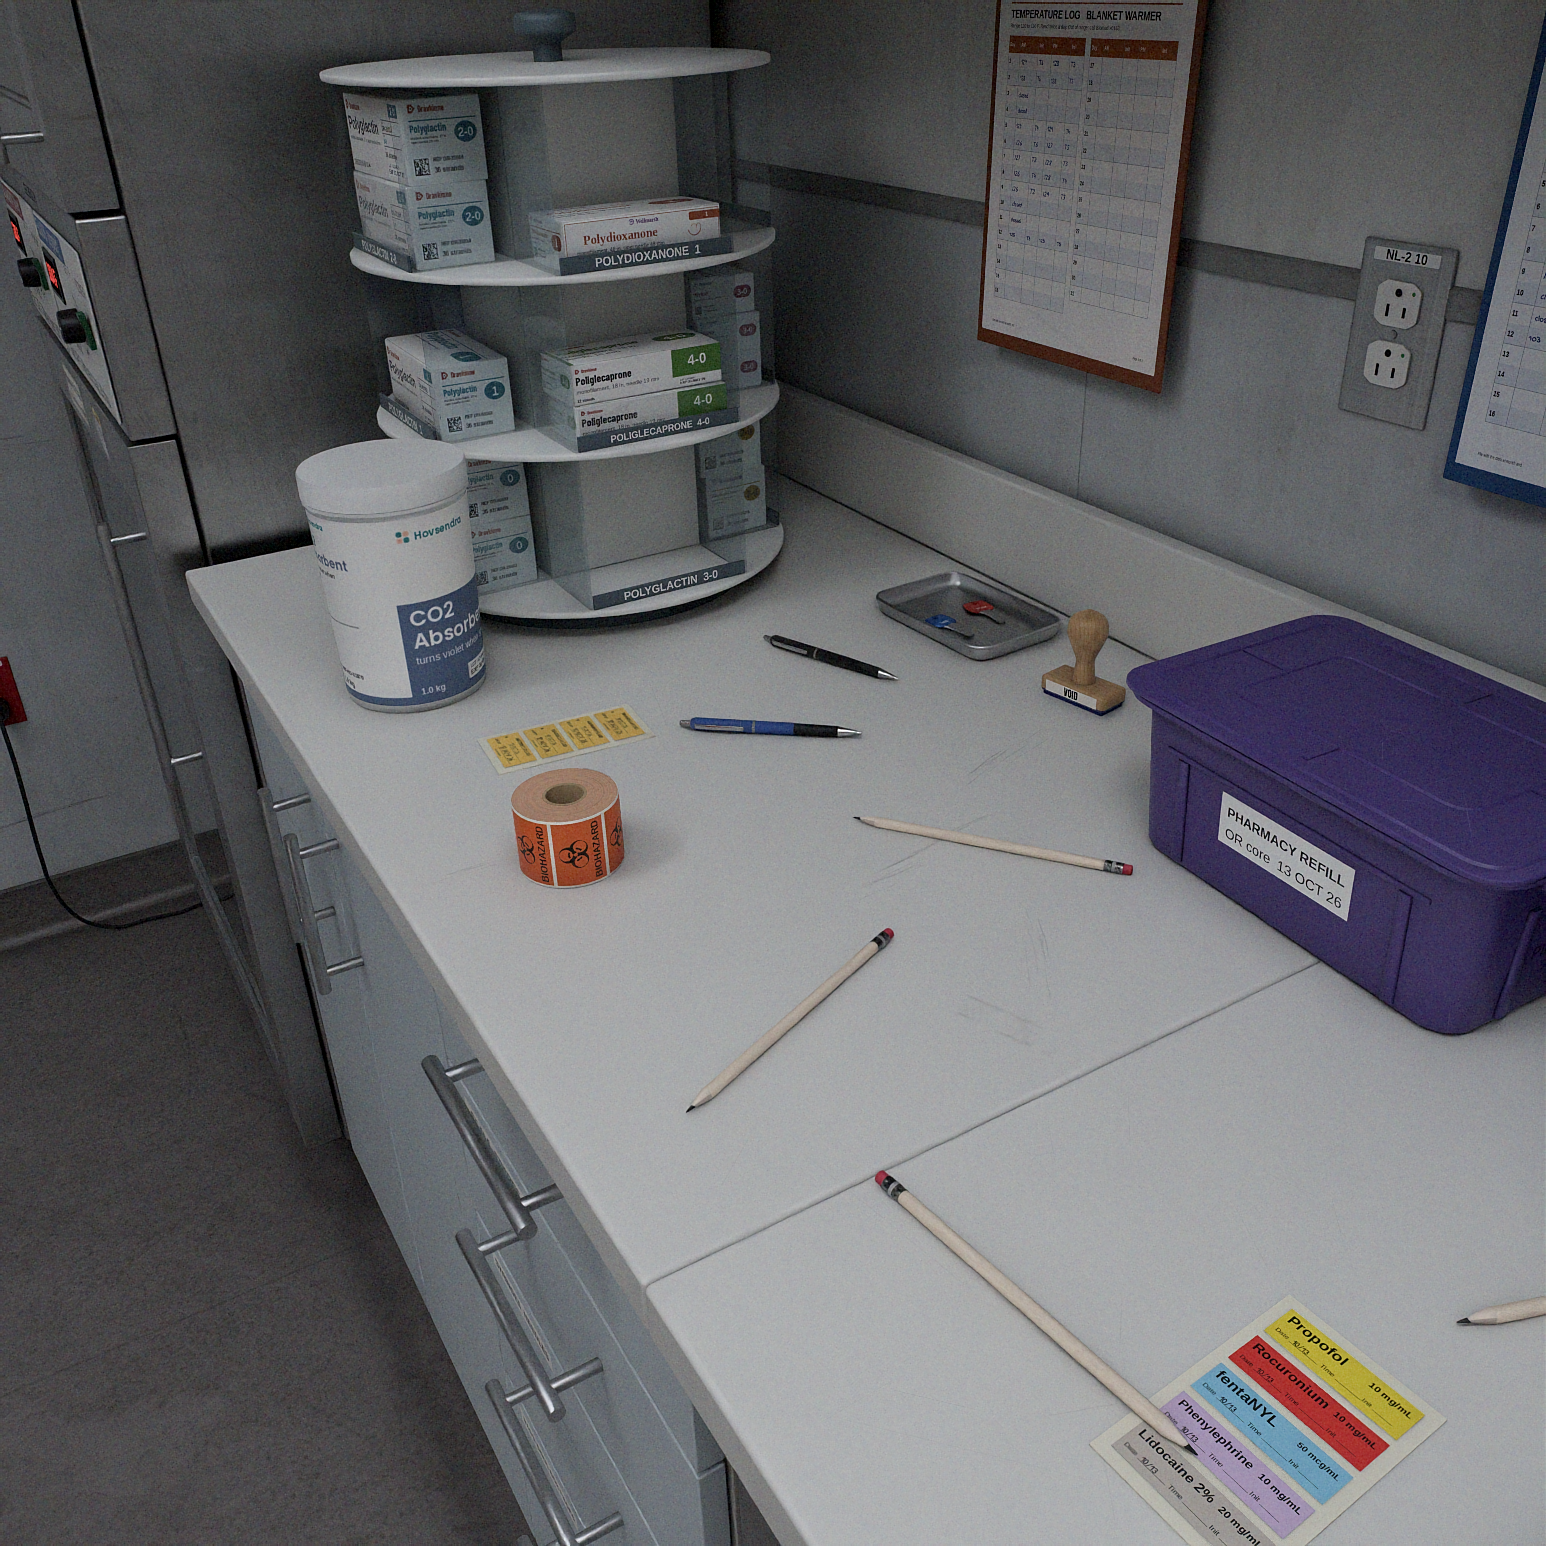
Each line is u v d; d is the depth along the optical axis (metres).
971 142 1.257
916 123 1.315
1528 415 0.858
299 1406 1.633
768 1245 0.659
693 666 1.205
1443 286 0.904
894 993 0.817
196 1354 1.699
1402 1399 0.577
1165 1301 0.625
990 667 1.186
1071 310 1.172
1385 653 0.913
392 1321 1.732
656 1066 0.769
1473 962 0.738
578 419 1.168
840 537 1.463
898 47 1.307
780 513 1.532
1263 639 0.933
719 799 1.012
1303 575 1.068
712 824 0.983
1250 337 1.050
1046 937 0.859
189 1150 1.996
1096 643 1.090
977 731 1.089
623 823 0.988
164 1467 1.571
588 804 0.913
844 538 1.460
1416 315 0.923
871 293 1.448
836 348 1.531
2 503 2.160
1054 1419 0.577
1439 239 0.902
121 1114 2.064
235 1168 1.963
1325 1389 0.583
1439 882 0.730
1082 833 0.959
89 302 1.345
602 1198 0.687
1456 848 0.712
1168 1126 0.718
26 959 2.399
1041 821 0.973
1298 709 0.850
